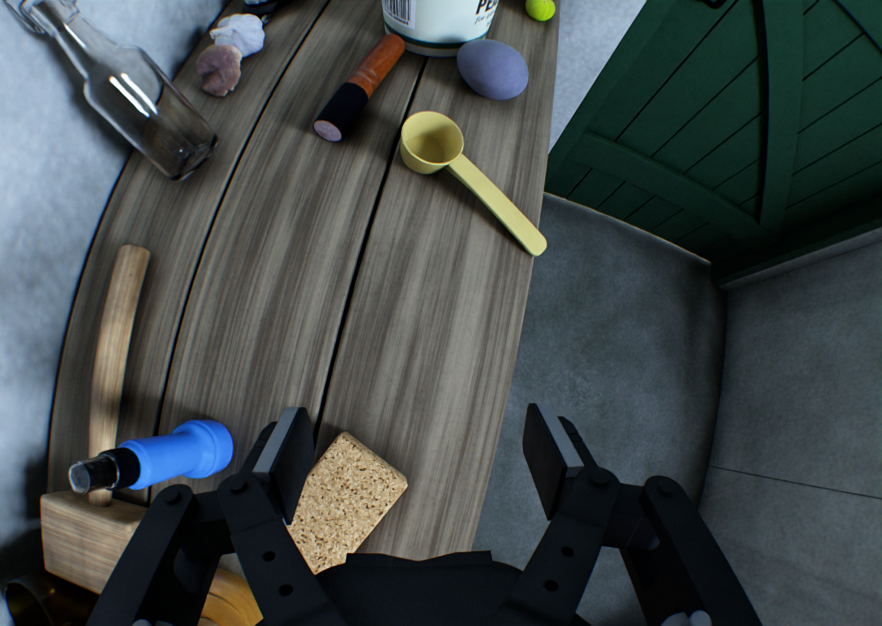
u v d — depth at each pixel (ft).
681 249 4.001
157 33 0.794
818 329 2.516
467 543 0.962
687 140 2.294
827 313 2.404
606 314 3.873
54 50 0.471
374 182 0.995
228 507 0.271
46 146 0.618
